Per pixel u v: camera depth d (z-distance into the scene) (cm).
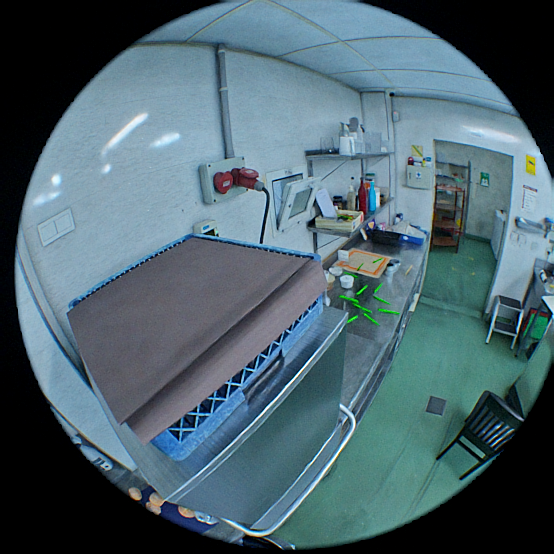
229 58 85.0
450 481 99.2
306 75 133.5
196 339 33.1
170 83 69.0
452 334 239.3
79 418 46.9
